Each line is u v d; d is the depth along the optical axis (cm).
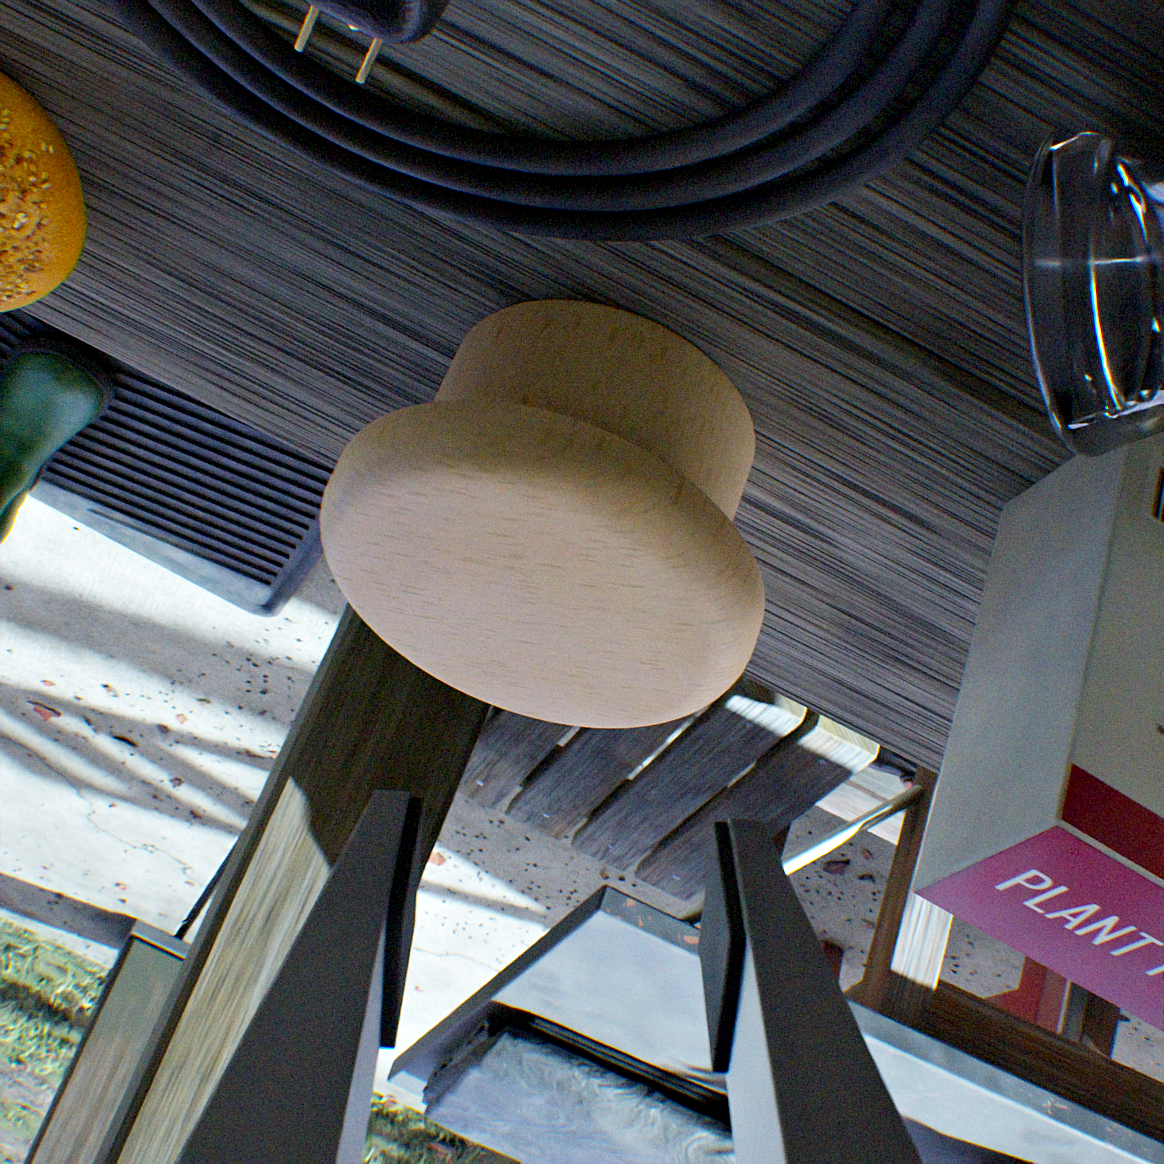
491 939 285.9
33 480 212.9
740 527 47.6
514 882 268.4
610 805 182.4
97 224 45.8
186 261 45.9
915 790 152.3
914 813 152.0
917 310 40.1
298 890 154.8
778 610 49.8
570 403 41.0
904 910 145.0
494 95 38.9
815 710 52.9
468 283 43.6
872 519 45.8
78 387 196.8
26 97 41.9
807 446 44.5
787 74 36.3
